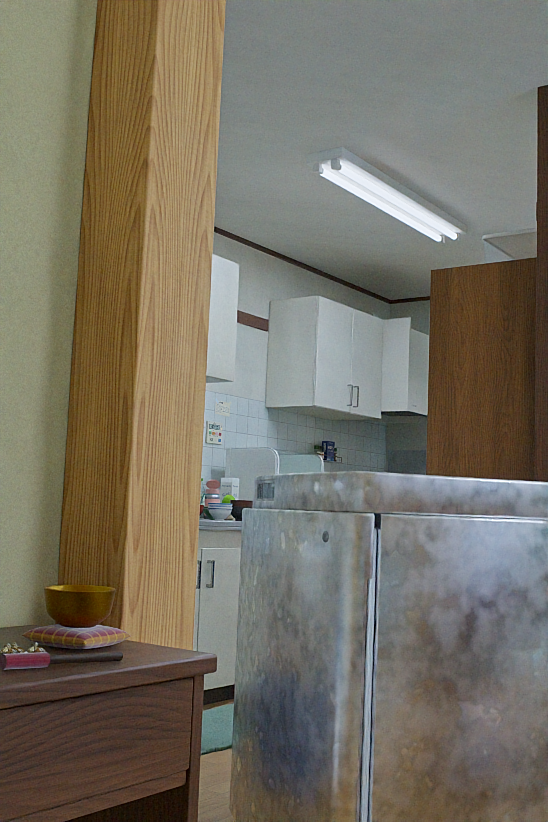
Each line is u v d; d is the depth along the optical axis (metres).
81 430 1.252
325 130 3.820
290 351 5.483
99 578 1.202
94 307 1.264
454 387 3.475
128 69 1.279
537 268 3.270
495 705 2.164
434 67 3.236
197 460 1.298
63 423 1.267
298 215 4.940
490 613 2.180
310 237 5.328
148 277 1.229
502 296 3.405
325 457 5.960
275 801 2.253
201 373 1.310
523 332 3.343
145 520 1.212
